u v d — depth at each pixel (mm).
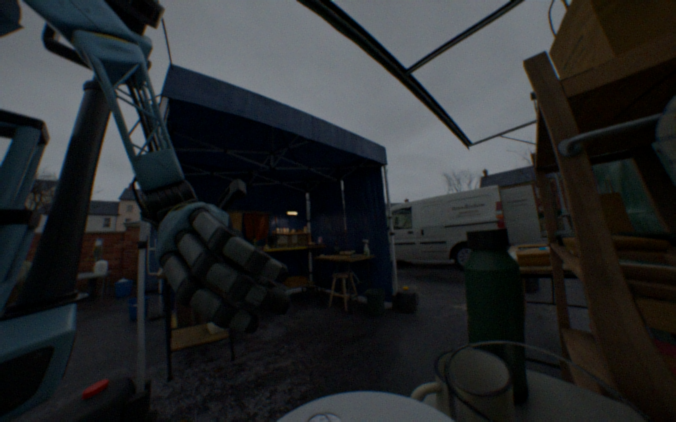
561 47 390
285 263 3666
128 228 3970
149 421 831
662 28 258
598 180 1228
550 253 728
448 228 4477
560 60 406
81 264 3335
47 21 231
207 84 1326
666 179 528
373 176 2992
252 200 3435
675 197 518
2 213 280
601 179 1182
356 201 3214
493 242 250
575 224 259
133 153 270
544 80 292
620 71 231
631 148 567
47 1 226
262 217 3415
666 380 201
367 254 2725
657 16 265
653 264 279
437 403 189
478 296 248
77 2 238
